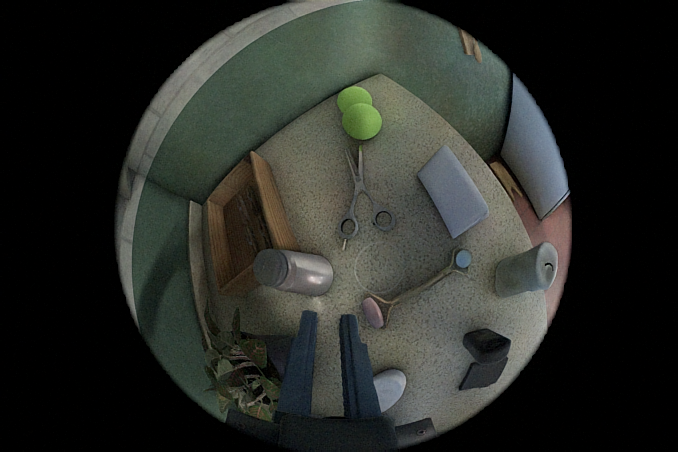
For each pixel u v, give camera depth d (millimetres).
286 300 300
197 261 395
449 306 212
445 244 236
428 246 244
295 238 321
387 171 294
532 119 401
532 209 810
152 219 293
